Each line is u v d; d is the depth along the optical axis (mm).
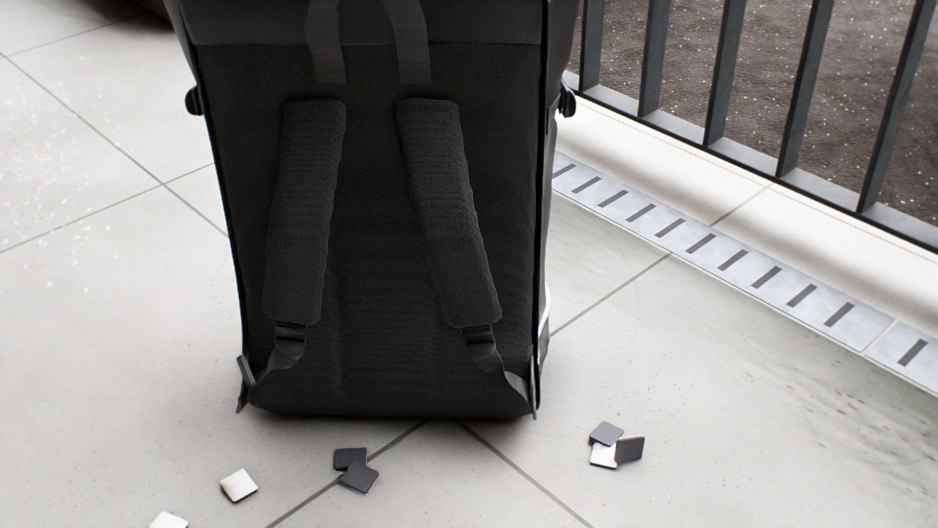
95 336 1035
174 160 1341
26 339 1033
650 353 997
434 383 875
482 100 733
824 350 996
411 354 863
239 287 857
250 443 905
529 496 848
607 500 842
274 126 754
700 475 863
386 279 837
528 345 859
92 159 1348
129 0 1847
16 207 1250
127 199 1260
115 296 1092
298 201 750
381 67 718
